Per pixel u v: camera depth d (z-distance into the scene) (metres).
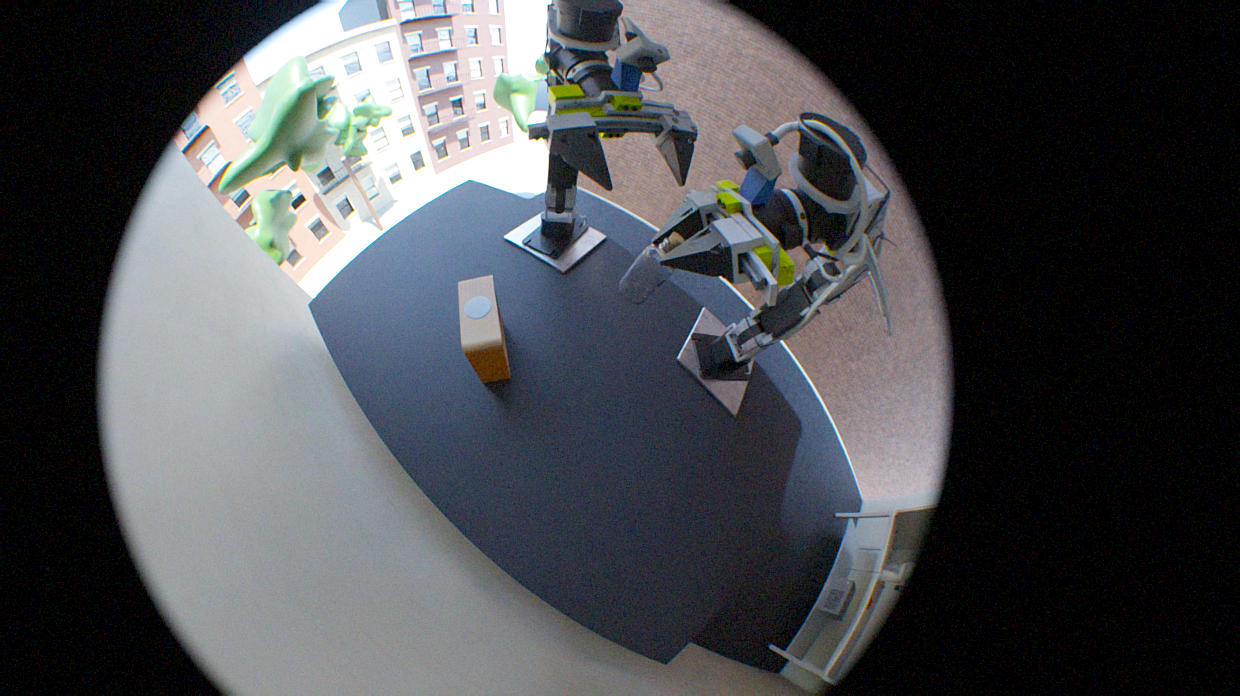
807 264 0.187
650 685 0.262
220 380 0.179
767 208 0.095
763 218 0.102
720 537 0.399
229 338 0.235
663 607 0.358
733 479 0.441
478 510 0.455
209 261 0.186
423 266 0.656
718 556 0.383
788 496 1.010
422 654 0.167
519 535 0.438
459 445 0.497
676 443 0.480
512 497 0.463
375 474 0.499
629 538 0.424
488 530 0.442
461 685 0.146
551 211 0.534
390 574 0.273
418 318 0.596
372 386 0.543
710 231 0.136
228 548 0.073
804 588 0.641
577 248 0.641
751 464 0.447
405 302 0.616
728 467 0.452
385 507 0.426
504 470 0.480
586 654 0.355
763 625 0.642
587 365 0.542
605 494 0.457
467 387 0.535
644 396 0.516
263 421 0.252
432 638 0.207
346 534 0.268
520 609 0.431
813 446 1.092
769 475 0.430
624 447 0.485
